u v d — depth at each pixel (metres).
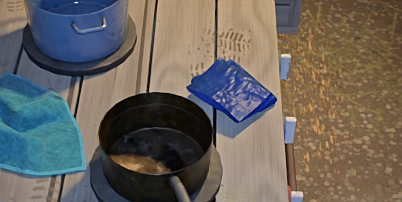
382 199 1.833
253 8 1.303
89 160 1.060
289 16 1.561
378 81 2.115
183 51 1.222
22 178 1.035
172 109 1.059
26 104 1.088
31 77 1.170
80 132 1.090
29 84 1.147
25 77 1.169
